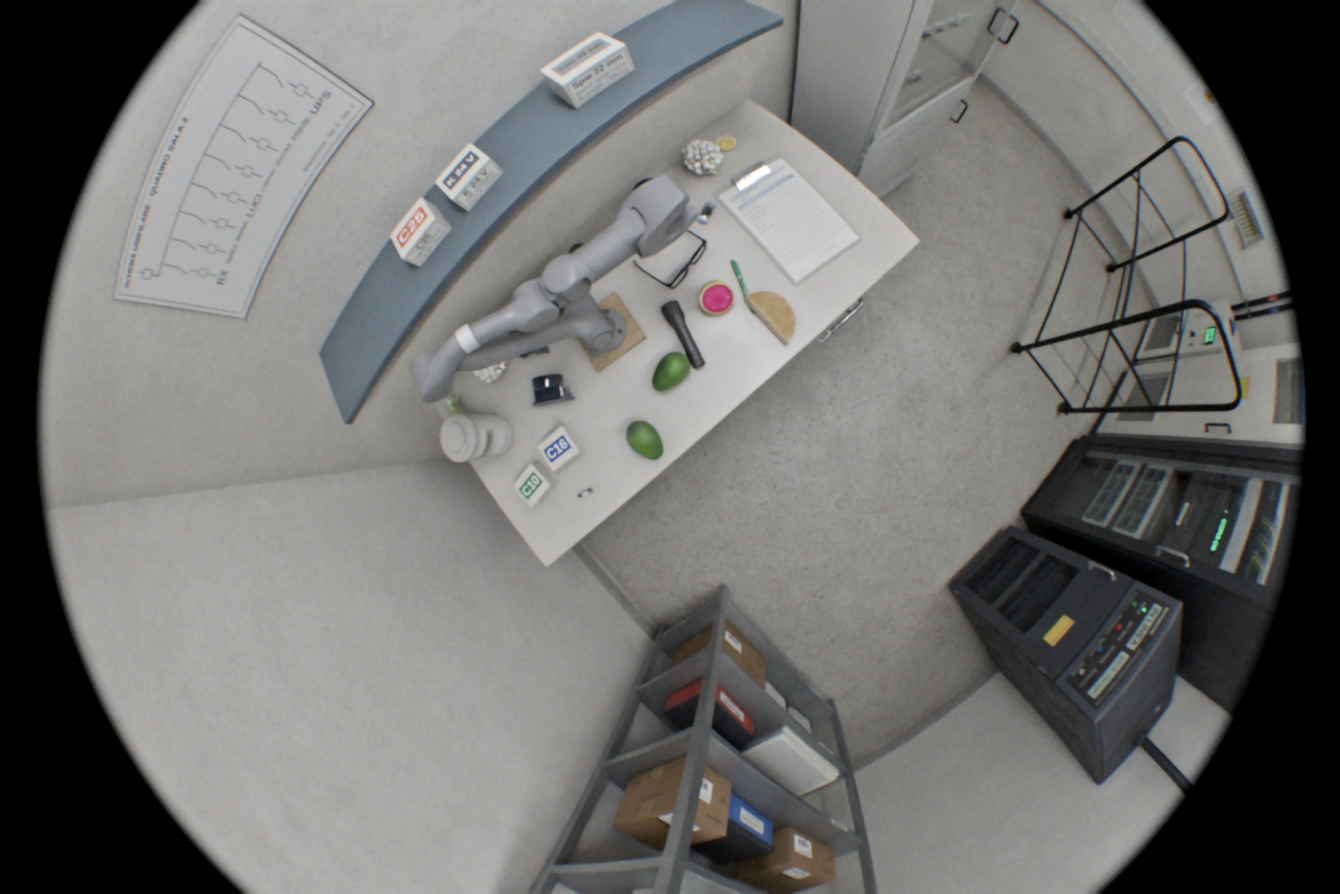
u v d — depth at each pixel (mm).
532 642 1145
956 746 1169
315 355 578
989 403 1498
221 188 189
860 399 1631
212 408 386
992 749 969
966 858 504
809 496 1680
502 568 1303
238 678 293
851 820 1179
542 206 775
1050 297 1386
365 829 278
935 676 1539
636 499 1827
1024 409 1453
